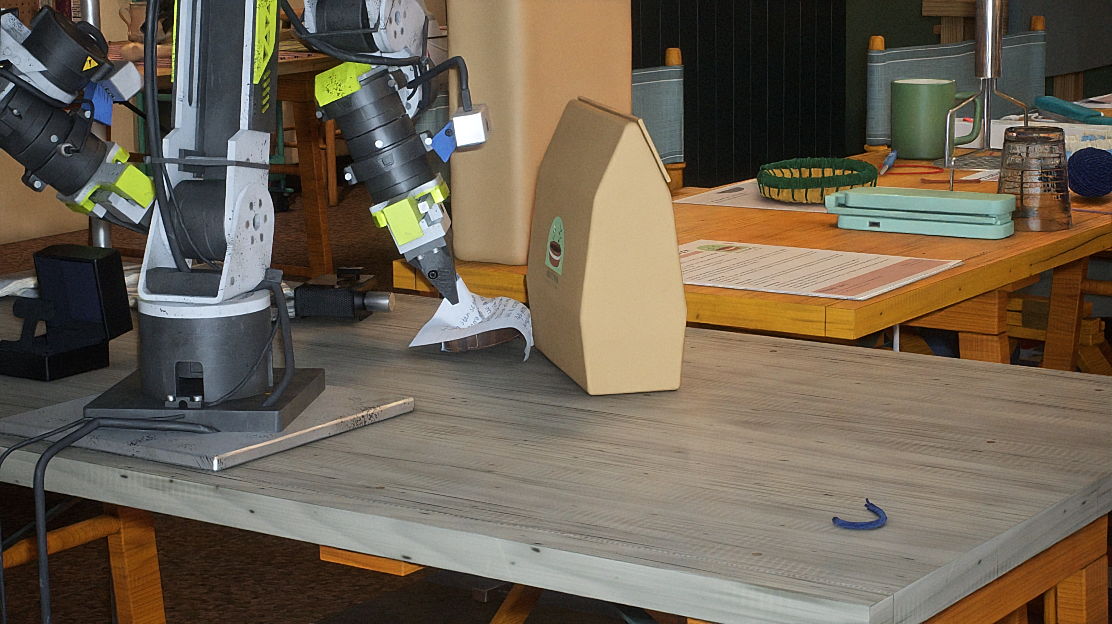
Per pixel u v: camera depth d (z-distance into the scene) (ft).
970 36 18.522
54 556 13.074
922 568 4.379
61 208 24.684
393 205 6.098
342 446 5.367
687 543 4.562
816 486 4.963
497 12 7.229
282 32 17.858
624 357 5.826
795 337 11.268
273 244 23.790
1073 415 5.558
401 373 6.129
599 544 4.564
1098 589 5.832
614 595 4.479
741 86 23.089
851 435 5.397
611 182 5.740
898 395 5.792
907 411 5.623
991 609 5.309
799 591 4.252
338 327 6.754
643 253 5.790
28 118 6.313
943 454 5.213
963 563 4.467
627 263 5.786
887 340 14.840
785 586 4.283
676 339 5.849
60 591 12.437
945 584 4.410
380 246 23.563
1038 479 4.992
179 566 12.851
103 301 6.222
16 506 14.116
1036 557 5.493
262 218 5.581
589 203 5.778
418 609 12.041
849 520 4.704
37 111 6.329
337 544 4.867
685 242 7.754
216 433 5.357
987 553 4.553
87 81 6.440
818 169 8.876
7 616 12.030
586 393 5.865
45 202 24.493
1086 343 11.635
